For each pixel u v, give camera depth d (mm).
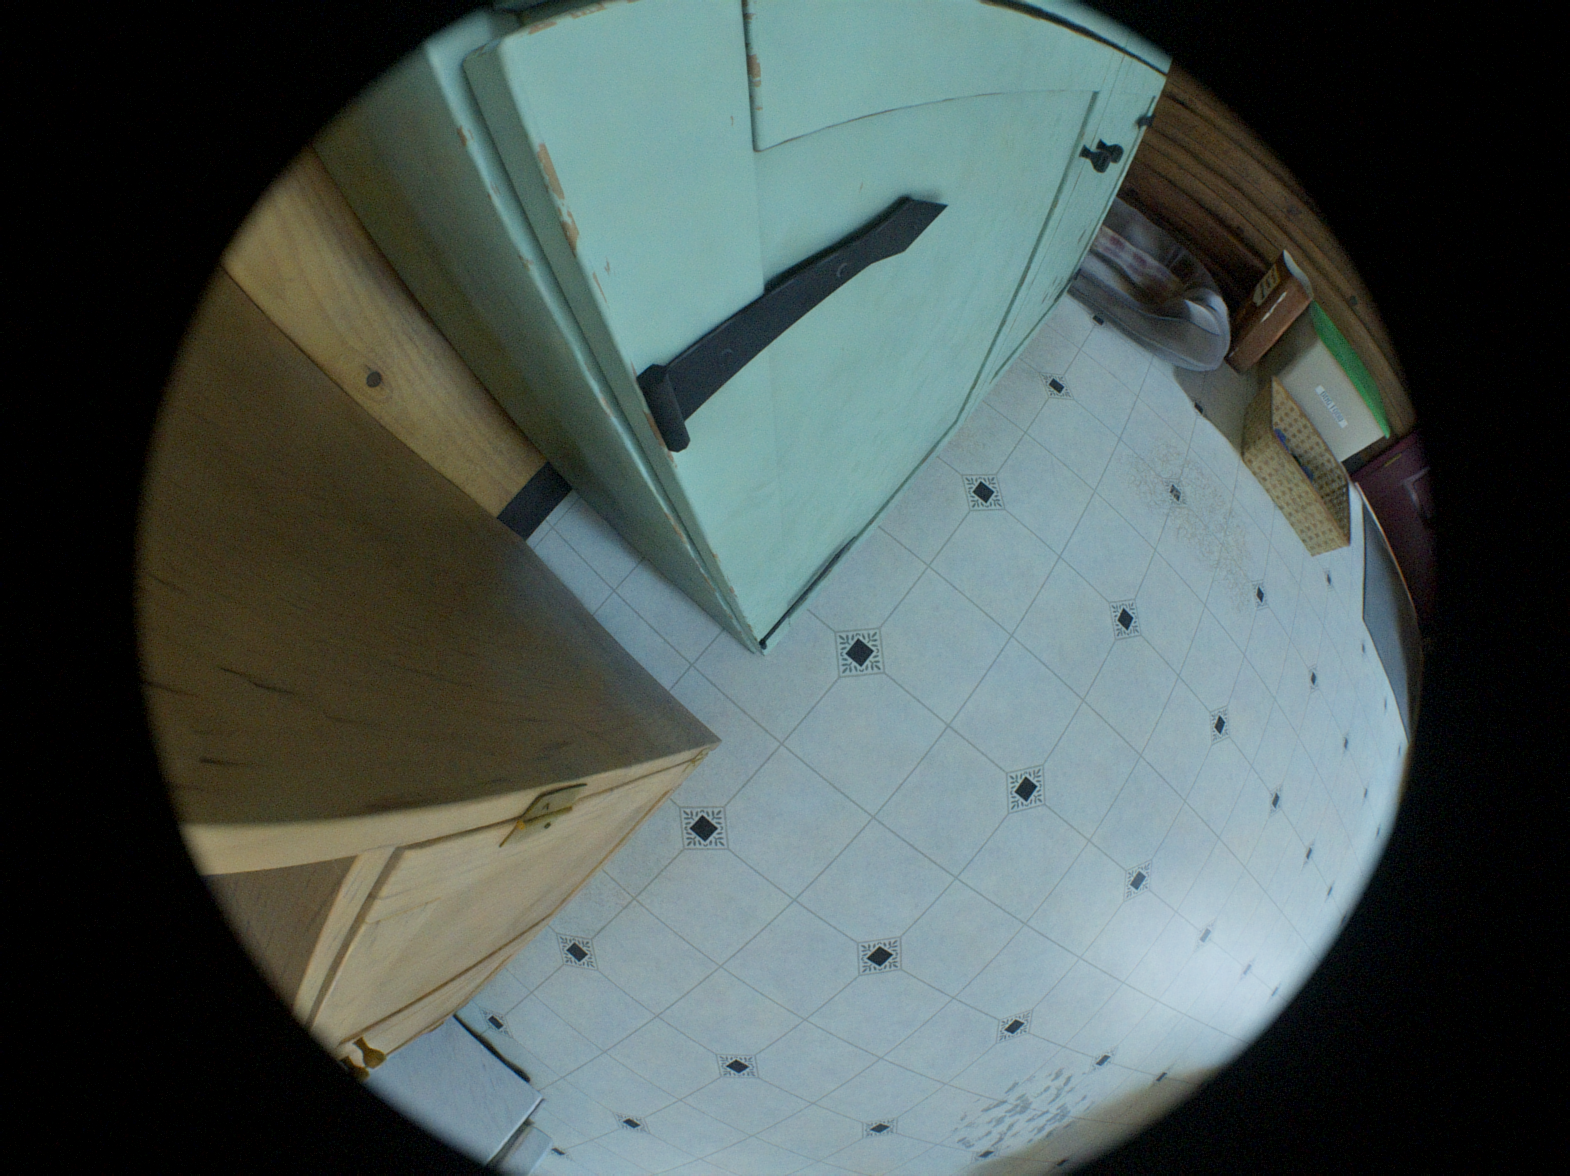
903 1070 481
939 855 598
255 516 88
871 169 114
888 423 360
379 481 249
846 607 699
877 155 109
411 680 133
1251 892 499
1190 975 464
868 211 133
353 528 166
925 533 726
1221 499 738
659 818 624
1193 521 725
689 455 156
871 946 562
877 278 177
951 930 562
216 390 78
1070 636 676
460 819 109
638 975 550
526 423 409
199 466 59
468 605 249
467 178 54
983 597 697
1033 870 581
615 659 522
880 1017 521
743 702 667
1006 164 171
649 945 566
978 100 109
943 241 194
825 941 567
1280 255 519
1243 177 459
